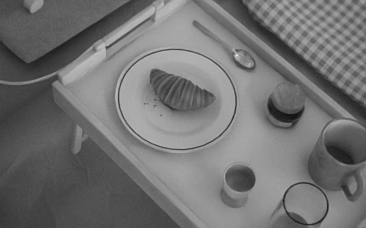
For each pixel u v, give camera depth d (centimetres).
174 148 101.7
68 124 131.3
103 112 105.8
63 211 124.1
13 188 128.5
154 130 103.3
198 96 104.0
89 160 128.5
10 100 133.7
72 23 140.5
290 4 147.0
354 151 102.6
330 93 140.3
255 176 95.4
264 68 113.0
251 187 96.8
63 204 124.4
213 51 113.9
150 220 122.0
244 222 98.2
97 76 109.2
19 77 136.7
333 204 101.0
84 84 108.2
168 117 105.8
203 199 99.6
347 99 139.9
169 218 122.2
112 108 106.3
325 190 102.1
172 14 117.3
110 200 123.8
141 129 103.0
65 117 131.1
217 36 115.6
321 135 96.3
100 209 122.9
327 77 139.0
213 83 109.0
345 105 138.9
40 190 126.9
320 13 147.3
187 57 110.8
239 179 98.2
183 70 110.4
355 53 141.8
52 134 129.9
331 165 95.5
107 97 107.3
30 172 127.7
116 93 105.9
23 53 135.7
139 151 102.8
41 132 129.2
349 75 138.0
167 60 110.2
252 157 104.0
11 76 136.7
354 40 144.0
